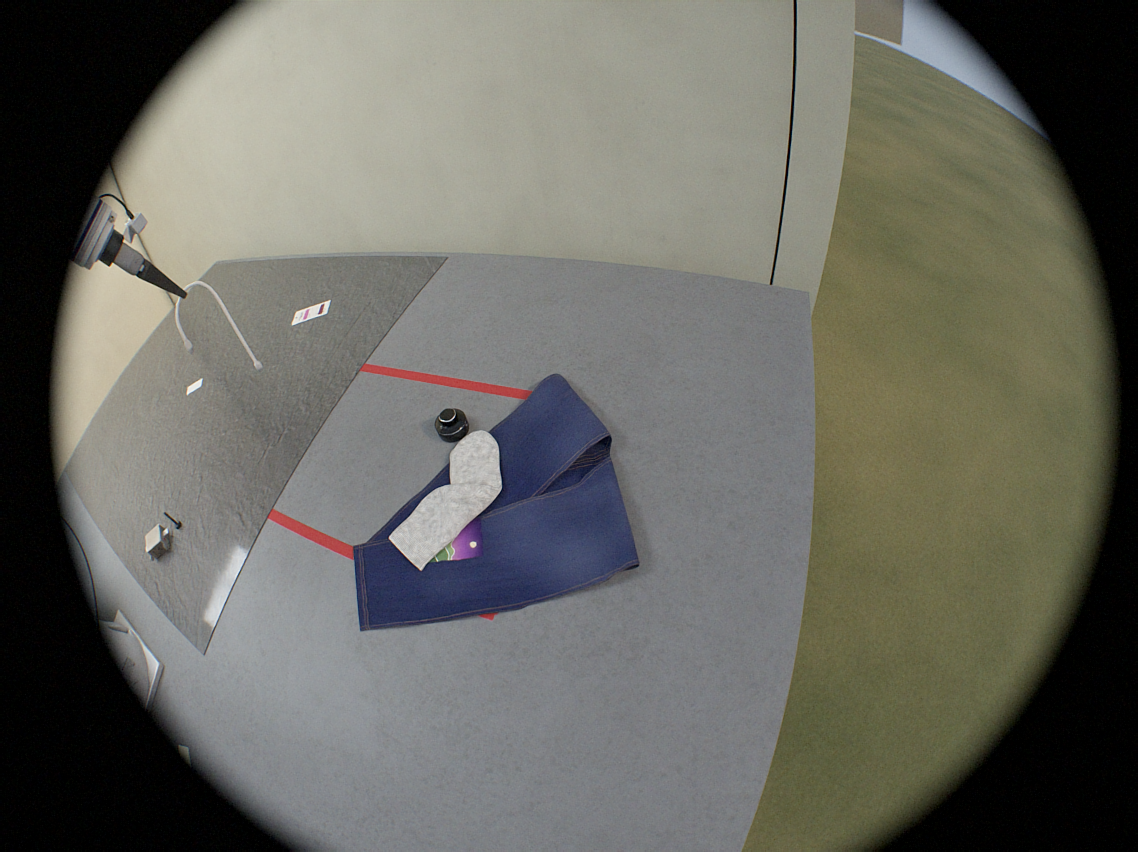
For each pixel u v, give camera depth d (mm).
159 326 1138
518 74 796
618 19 664
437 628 541
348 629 539
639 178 930
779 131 760
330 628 538
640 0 623
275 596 566
